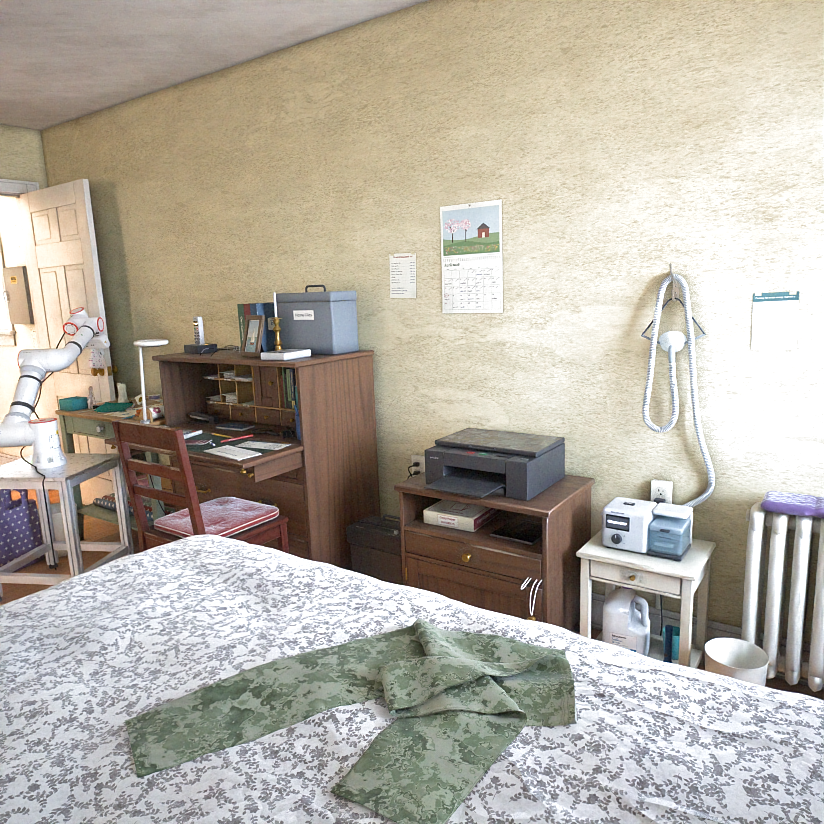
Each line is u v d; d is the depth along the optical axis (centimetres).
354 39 277.6
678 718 82.4
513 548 224.9
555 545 222.8
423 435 293.5
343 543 290.6
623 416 240.2
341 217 298.2
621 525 219.1
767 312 207.8
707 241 214.2
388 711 86.2
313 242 310.4
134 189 381.0
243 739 81.9
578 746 78.0
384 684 89.7
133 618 113.2
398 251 283.8
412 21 260.7
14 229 467.5
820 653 197.0
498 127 248.1
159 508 325.5
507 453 233.0
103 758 79.6
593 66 224.8
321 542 278.5
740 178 205.7
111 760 78.9
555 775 73.9
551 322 249.7
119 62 309.0
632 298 231.0
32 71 316.4
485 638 101.8
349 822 68.5
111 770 77.2
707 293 216.9
